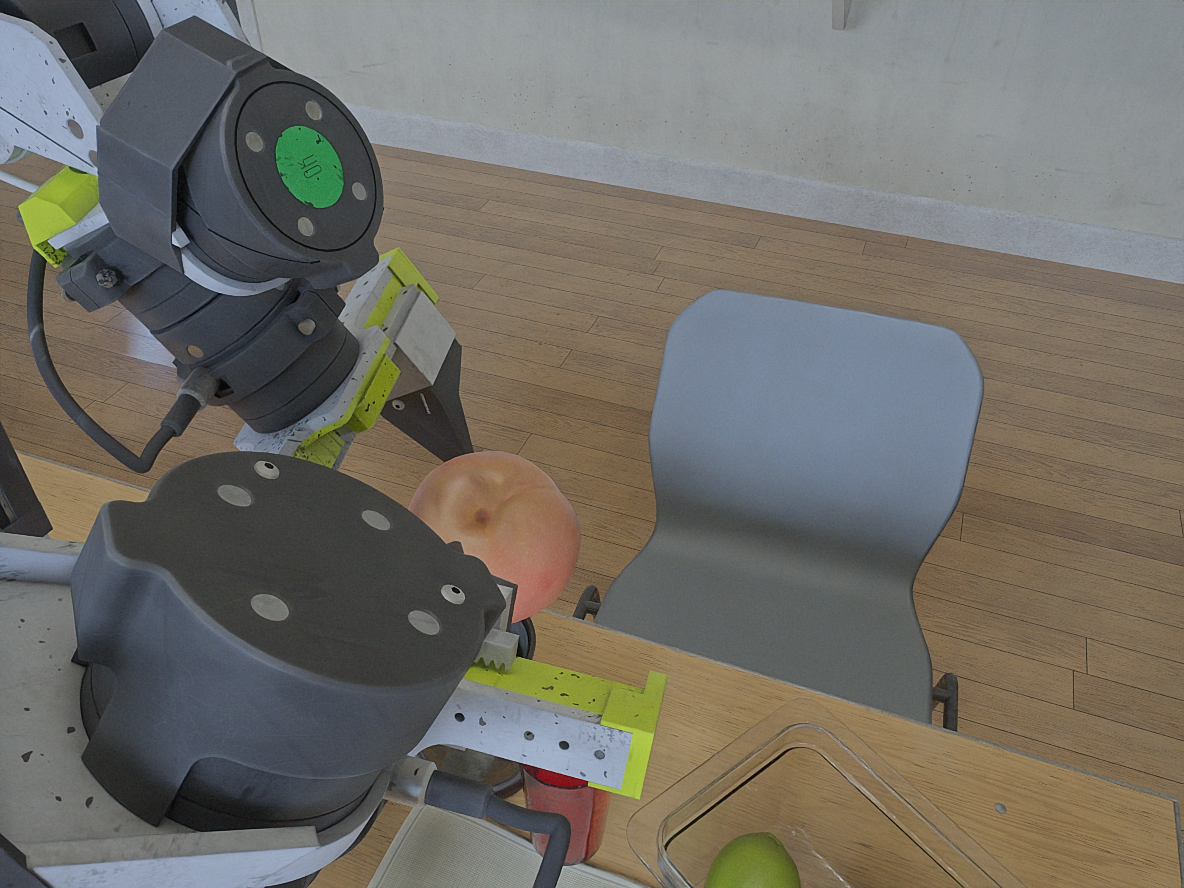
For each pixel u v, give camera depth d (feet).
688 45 9.127
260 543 0.528
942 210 9.172
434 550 0.620
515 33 9.657
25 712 0.514
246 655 0.458
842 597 3.964
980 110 8.571
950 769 2.310
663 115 9.630
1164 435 7.101
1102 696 5.322
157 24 1.100
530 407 7.248
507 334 8.003
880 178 9.248
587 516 6.355
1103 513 6.450
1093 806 2.241
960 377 3.561
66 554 0.591
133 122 0.932
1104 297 8.601
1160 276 8.835
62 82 0.918
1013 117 8.511
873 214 9.432
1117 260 8.884
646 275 8.781
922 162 9.020
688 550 4.137
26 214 1.113
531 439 6.958
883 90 8.757
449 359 1.504
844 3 8.026
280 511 0.563
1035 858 2.143
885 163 9.146
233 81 0.940
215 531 0.516
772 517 4.044
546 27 9.507
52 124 0.960
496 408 7.232
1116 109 8.191
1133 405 7.377
